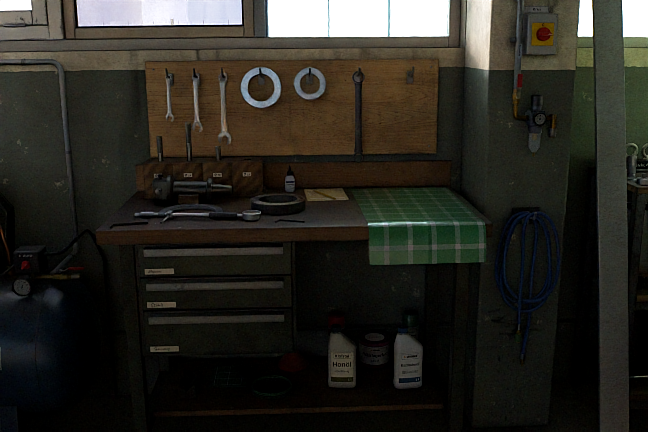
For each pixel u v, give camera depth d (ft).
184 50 8.516
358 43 8.853
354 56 8.631
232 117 8.674
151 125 8.649
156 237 6.855
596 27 7.551
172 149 8.730
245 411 7.913
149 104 8.588
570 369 9.771
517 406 8.580
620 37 7.564
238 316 7.142
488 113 7.729
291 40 8.805
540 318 8.321
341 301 9.368
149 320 7.106
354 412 9.047
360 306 9.398
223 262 7.117
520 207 7.968
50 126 8.649
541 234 8.076
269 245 7.042
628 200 9.234
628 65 8.817
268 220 7.172
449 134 8.914
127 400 9.376
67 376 7.604
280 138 8.764
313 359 9.167
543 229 7.819
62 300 7.714
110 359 9.404
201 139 8.719
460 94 8.802
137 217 7.333
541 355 8.434
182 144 8.722
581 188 9.165
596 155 7.577
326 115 8.725
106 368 9.432
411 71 8.639
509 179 7.905
